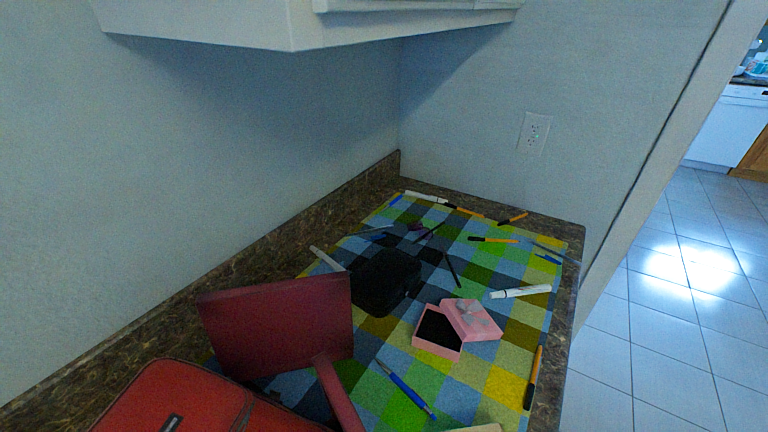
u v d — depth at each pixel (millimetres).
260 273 705
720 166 3378
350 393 516
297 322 470
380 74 897
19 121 341
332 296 462
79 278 433
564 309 671
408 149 1112
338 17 275
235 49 518
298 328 476
